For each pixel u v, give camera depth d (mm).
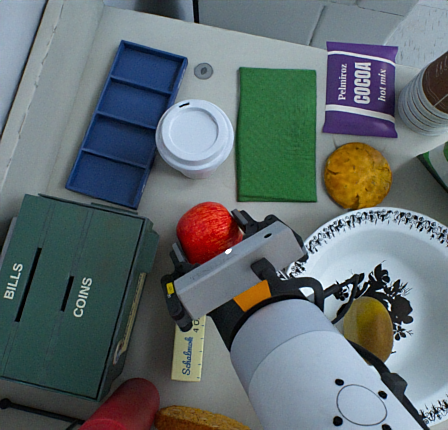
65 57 500
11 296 400
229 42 568
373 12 623
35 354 390
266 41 568
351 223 460
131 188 527
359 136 544
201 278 287
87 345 392
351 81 549
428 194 530
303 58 564
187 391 487
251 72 554
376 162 519
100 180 529
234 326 312
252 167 530
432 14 1576
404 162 537
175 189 531
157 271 512
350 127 542
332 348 263
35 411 477
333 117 541
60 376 387
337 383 238
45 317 397
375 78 549
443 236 456
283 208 526
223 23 730
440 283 477
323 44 725
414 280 499
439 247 458
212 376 490
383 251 498
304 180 527
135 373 491
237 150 537
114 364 404
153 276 511
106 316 397
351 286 500
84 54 550
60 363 389
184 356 464
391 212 460
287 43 568
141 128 540
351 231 461
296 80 552
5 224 452
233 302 323
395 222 461
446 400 427
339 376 243
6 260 406
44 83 466
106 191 526
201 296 288
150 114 545
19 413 483
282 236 291
